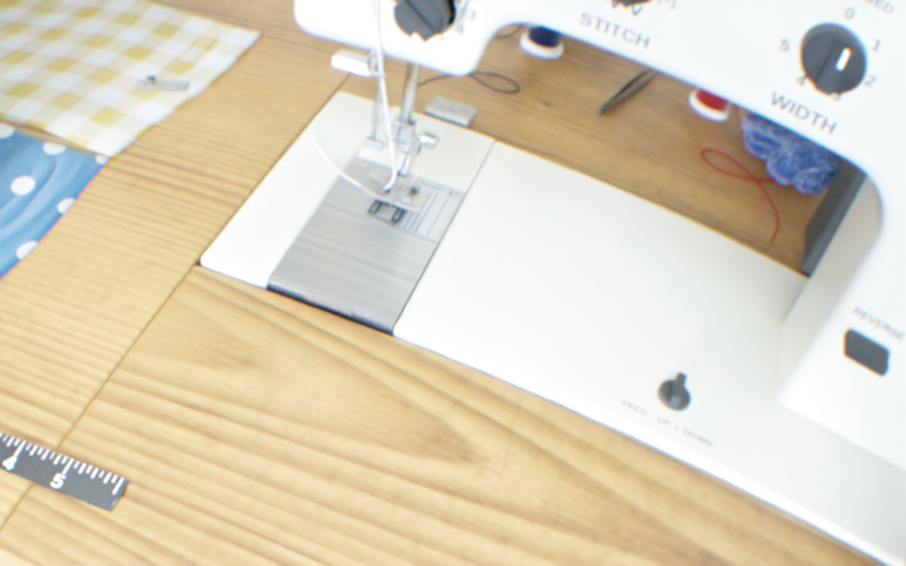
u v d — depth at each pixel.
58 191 0.447
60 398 0.383
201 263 0.430
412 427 0.377
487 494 0.362
